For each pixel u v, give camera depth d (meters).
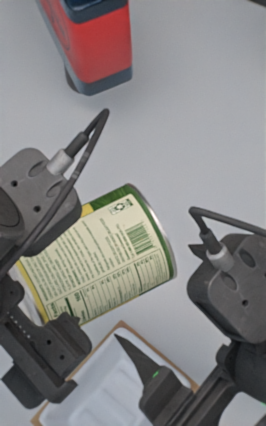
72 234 0.741
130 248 0.741
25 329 0.659
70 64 1.014
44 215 0.608
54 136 1.119
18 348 0.654
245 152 1.112
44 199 0.611
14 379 0.678
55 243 0.737
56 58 1.151
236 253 0.576
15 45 1.156
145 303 1.055
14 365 0.670
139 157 1.110
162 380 0.638
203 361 1.035
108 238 0.739
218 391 0.653
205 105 1.131
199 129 1.121
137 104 1.131
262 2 1.167
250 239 0.579
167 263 0.754
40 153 0.619
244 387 0.641
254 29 1.162
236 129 1.121
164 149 1.113
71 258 0.733
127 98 1.134
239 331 0.577
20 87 1.139
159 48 1.155
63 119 1.125
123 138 1.118
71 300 0.733
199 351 1.038
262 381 0.624
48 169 0.614
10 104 1.132
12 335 0.656
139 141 1.116
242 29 1.162
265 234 0.548
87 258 0.734
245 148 1.113
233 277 0.575
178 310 1.053
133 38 1.159
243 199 1.093
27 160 0.618
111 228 0.742
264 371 0.622
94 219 0.747
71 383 0.646
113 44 0.969
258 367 0.625
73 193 0.611
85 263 0.733
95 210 0.753
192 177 1.102
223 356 0.631
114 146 1.114
